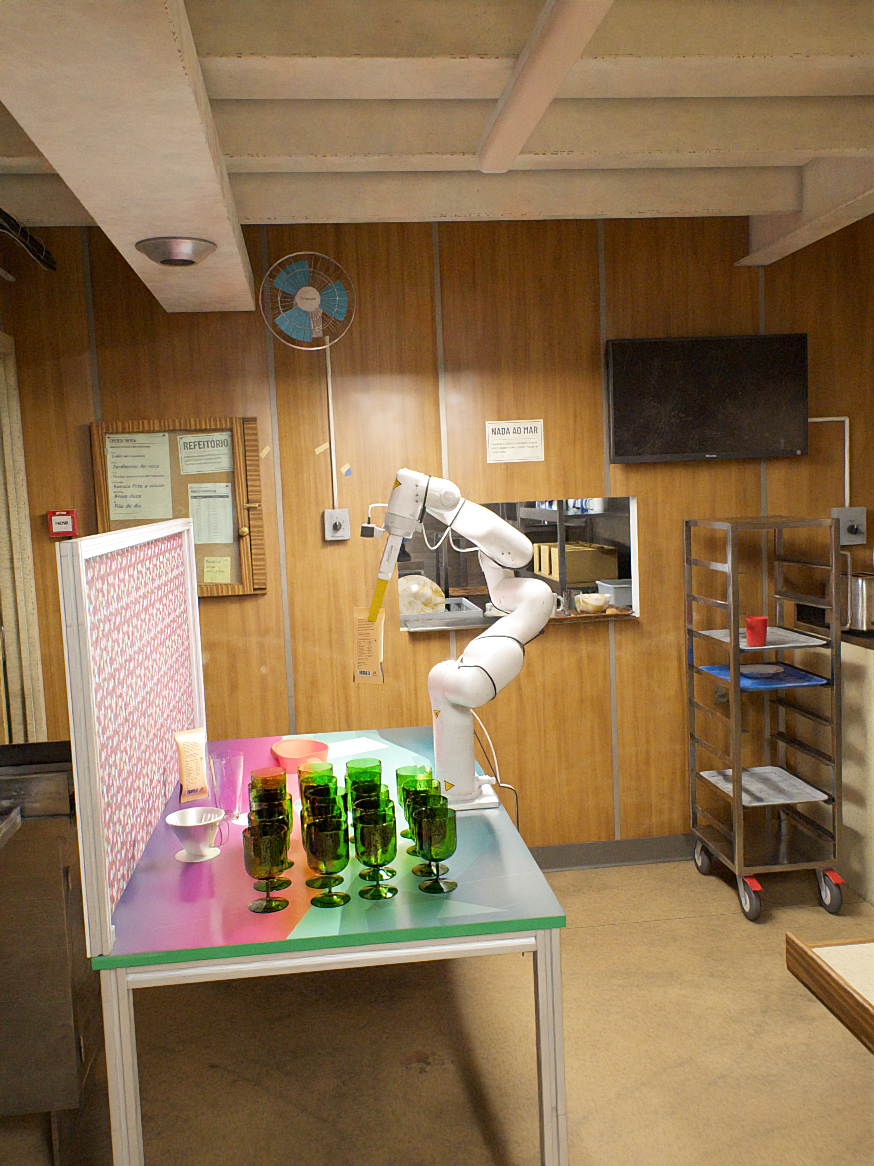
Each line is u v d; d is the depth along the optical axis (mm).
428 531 6725
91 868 1724
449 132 2705
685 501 3932
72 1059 2317
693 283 3860
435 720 2467
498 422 3818
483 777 2519
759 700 4038
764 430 3842
